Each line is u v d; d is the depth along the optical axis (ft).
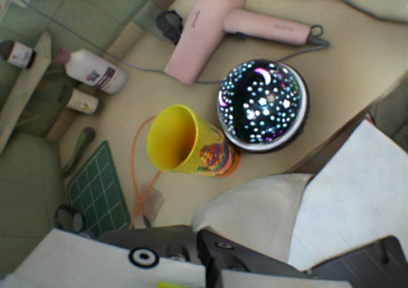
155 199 1.508
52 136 2.369
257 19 1.204
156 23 1.463
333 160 0.926
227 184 1.259
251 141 0.994
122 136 1.831
